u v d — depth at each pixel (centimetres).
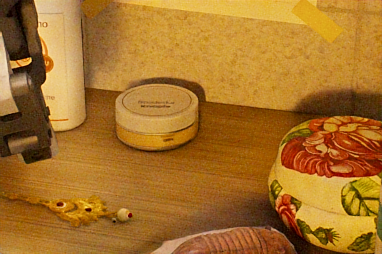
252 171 63.2
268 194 60.1
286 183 53.5
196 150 66.2
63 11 65.5
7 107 36.2
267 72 73.1
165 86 70.8
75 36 67.0
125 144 67.0
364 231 50.8
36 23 39.4
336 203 51.1
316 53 71.5
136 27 74.8
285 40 71.7
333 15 70.0
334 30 70.1
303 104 73.3
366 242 51.2
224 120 71.5
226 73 74.1
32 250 53.2
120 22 75.0
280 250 48.1
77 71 68.1
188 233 55.2
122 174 62.5
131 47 75.6
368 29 69.6
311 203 51.9
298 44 71.6
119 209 57.9
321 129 56.8
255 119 71.7
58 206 57.5
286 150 54.6
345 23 69.9
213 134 68.9
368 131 56.6
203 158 65.0
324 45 71.0
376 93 71.3
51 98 67.6
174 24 73.8
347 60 71.0
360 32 70.0
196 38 73.7
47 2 64.9
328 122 57.9
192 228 55.8
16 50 37.6
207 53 73.9
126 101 67.8
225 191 60.4
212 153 65.8
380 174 51.4
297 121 71.5
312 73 72.1
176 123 65.5
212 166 63.8
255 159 65.0
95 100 74.9
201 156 65.3
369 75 70.9
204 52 74.0
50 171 62.7
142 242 54.2
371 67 70.7
